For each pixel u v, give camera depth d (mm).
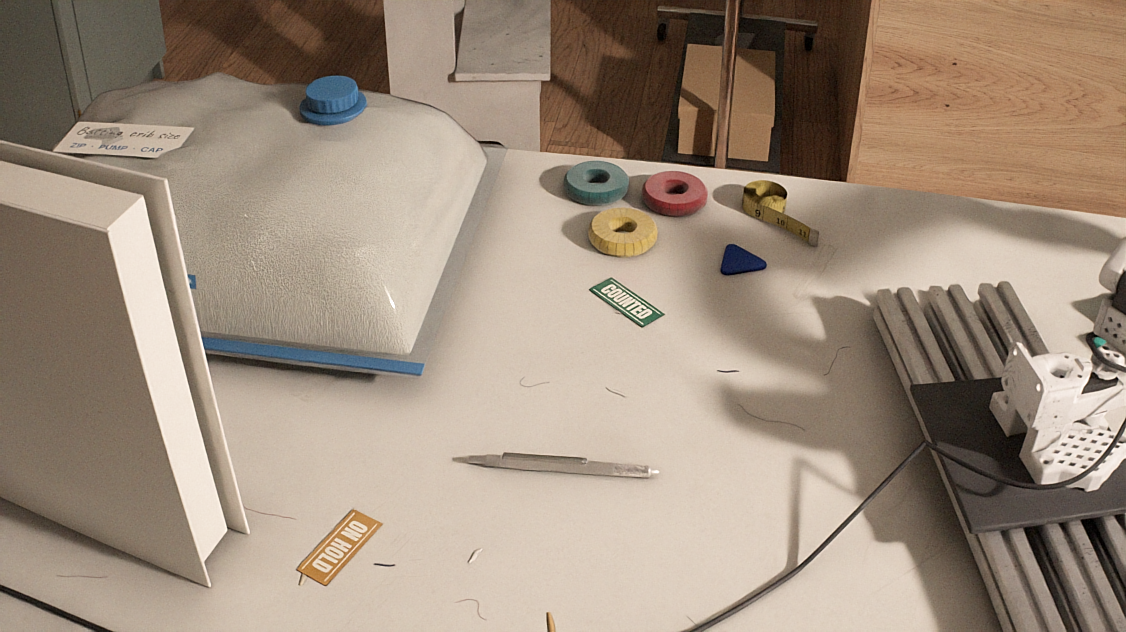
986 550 815
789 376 989
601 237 1105
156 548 815
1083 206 2576
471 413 955
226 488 829
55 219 641
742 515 876
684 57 3113
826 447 928
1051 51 2364
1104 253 1124
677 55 3321
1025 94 2437
